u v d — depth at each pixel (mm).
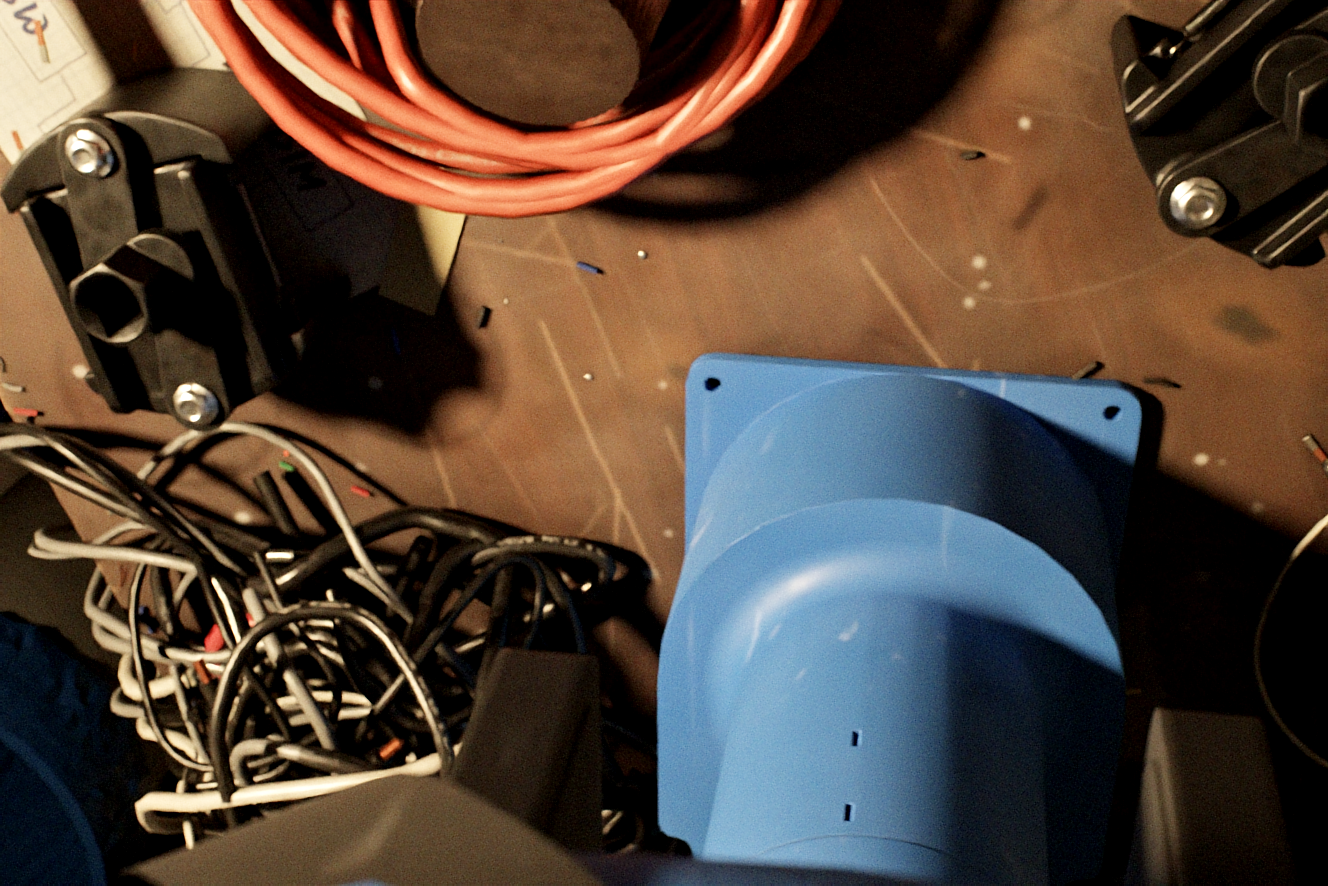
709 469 513
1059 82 449
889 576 434
